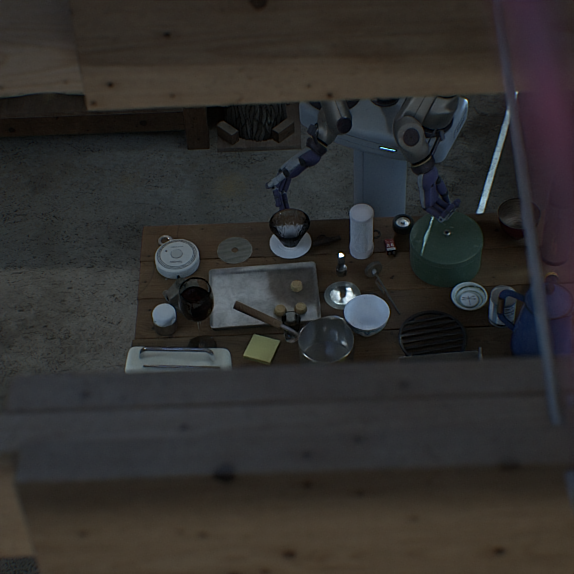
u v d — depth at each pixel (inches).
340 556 42.00
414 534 41.18
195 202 192.64
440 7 56.96
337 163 196.97
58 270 184.41
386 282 138.20
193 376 42.30
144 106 60.58
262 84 59.73
